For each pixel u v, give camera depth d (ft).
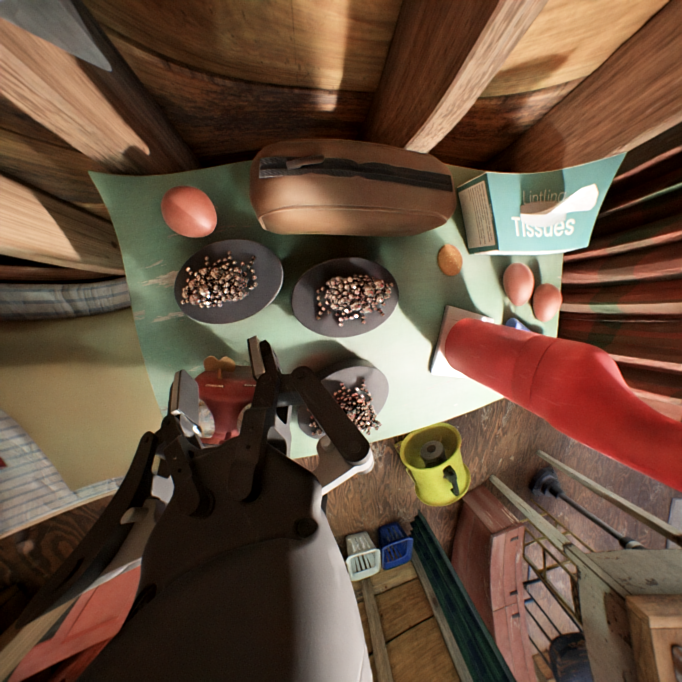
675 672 3.740
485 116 1.255
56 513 2.302
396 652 4.069
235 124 1.108
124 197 0.774
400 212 0.689
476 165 1.829
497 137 1.445
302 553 0.195
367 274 0.949
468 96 0.632
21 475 1.959
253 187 0.596
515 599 5.047
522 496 6.831
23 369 1.763
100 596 2.427
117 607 2.510
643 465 0.438
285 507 0.262
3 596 3.723
